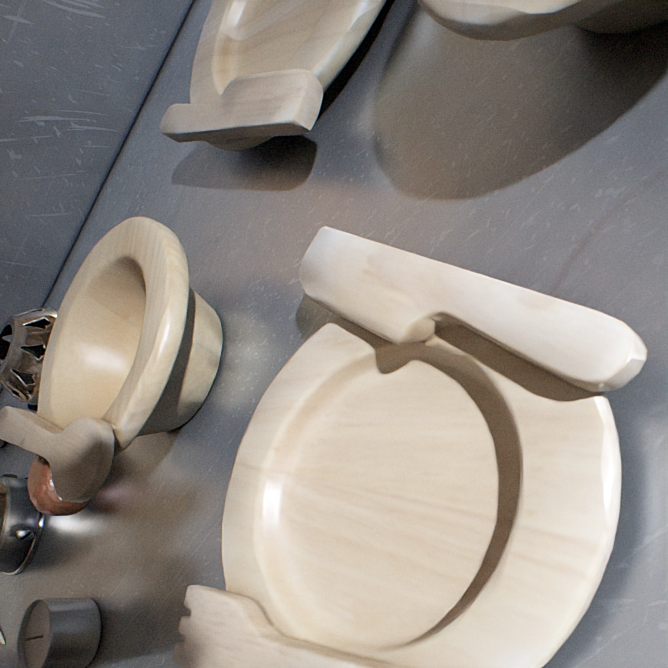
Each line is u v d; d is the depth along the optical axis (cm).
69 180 31.2
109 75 28.7
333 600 14.5
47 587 27.6
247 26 22.8
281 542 15.9
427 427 13.5
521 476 10.8
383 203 16.7
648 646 10.1
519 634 10.2
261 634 13.9
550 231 12.9
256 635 13.9
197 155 25.1
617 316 11.5
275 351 18.8
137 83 29.5
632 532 10.6
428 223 15.3
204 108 20.7
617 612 10.5
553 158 13.1
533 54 14.0
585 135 12.7
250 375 19.5
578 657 10.8
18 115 28.2
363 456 14.7
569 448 10.2
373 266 13.5
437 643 11.3
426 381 13.8
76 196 31.9
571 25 13.5
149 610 21.2
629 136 12.0
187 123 21.4
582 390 10.2
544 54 13.8
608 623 10.6
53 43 26.9
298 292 18.6
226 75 22.7
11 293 33.9
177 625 19.8
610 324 9.4
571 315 9.9
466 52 15.5
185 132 21.5
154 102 29.4
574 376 9.6
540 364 10.2
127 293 22.0
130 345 23.4
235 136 19.9
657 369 10.8
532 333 10.3
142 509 22.8
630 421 11.0
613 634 10.5
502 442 12.1
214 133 20.4
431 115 16.0
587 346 9.6
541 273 12.8
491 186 14.2
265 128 18.0
